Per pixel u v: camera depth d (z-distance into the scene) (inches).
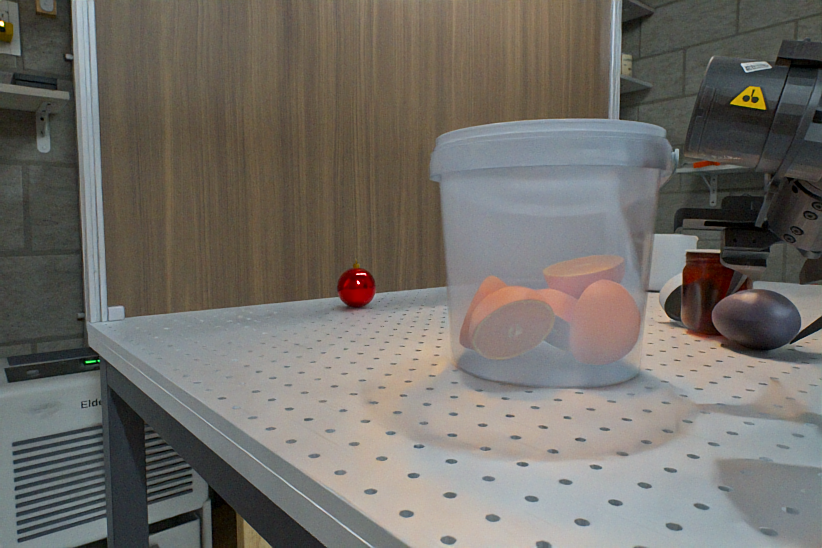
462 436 12.59
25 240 49.80
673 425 13.26
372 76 37.96
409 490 10.02
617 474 10.66
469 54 43.69
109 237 28.27
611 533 8.61
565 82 51.79
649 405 14.74
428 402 15.01
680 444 12.11
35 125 49.73
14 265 49.35
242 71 32.17
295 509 11.21
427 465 11.07
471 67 43.91
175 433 18.59
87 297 27.56
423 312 30.60
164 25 29.35
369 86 37.85
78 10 26.20
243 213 32.69
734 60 12.89
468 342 19.44
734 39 87.03
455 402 15.01
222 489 15.45
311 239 35.68
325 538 10.33
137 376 20.57
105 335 24.41
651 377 17.45
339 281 31.74
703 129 12.96
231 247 32.35
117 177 28.34
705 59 90.51
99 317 27.65
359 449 11.86
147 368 19.28
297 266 35.15
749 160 13.00
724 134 12.75
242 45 32.09
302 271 35.39
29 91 43.27
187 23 30.09
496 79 45.82
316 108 35.37
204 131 30.99
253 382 16.96
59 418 39.74
